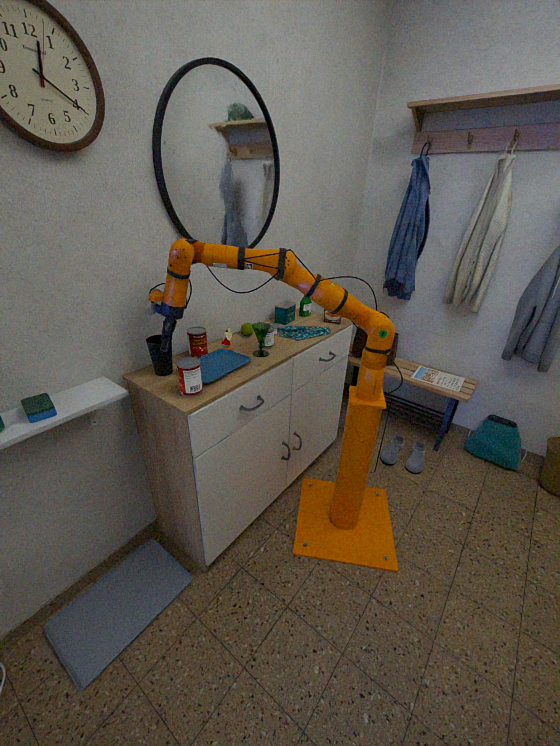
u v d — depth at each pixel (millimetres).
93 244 1000
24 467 1053
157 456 1309
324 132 1665
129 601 1346
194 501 1251
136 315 1182
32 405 934
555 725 1088
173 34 994
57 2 785
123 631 1257
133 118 979
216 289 1436
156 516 1583
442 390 2025
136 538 1532
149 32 945
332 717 1078
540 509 1824
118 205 1021
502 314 1950
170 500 1397
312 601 1372
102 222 1001
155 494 1481
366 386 1282
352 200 2082
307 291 1147
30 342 954
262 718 1070
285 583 1430
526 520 1758
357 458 1425
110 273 1066
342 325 1740
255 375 1247
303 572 1473
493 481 1989
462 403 2280
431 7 1669
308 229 1818
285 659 1202
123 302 1130
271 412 1420
